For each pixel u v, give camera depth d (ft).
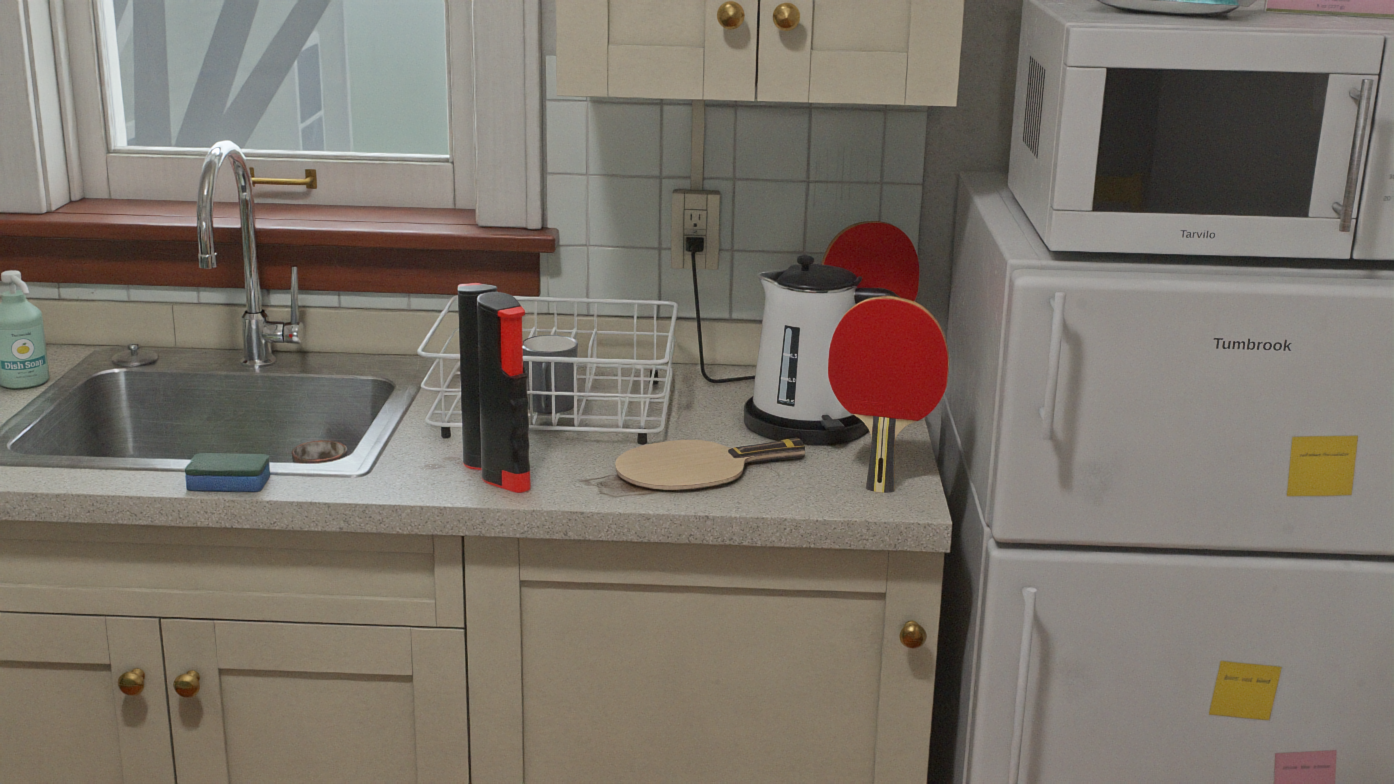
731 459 7.102
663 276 8.341
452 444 7.325
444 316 7.797
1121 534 6.439
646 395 7.255
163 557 6.943
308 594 6.975
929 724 7.046
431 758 7.196
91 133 8.576
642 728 7.136
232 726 7.209
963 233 7.651
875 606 6.896
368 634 7.002
